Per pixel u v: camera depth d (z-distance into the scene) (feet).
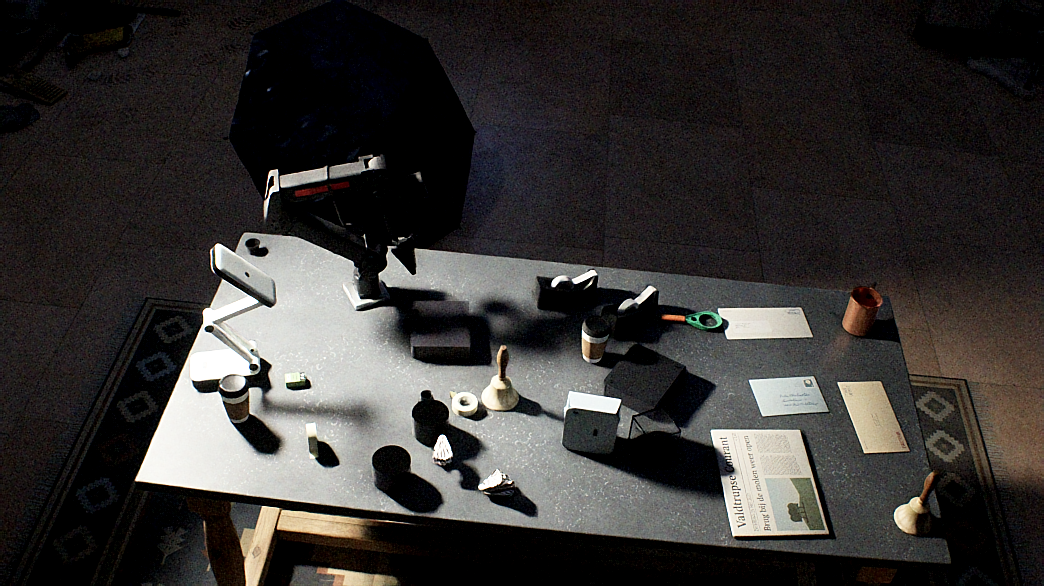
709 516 7.238
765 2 19.125
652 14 18.447
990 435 11.406
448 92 13.617
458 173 13.503
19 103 15.378
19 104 15.357
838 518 7.270
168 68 16.279
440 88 13.462
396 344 8.329
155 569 9.582
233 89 15.885
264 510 9.653
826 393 8.173
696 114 16.022
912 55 17.987
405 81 12.793
